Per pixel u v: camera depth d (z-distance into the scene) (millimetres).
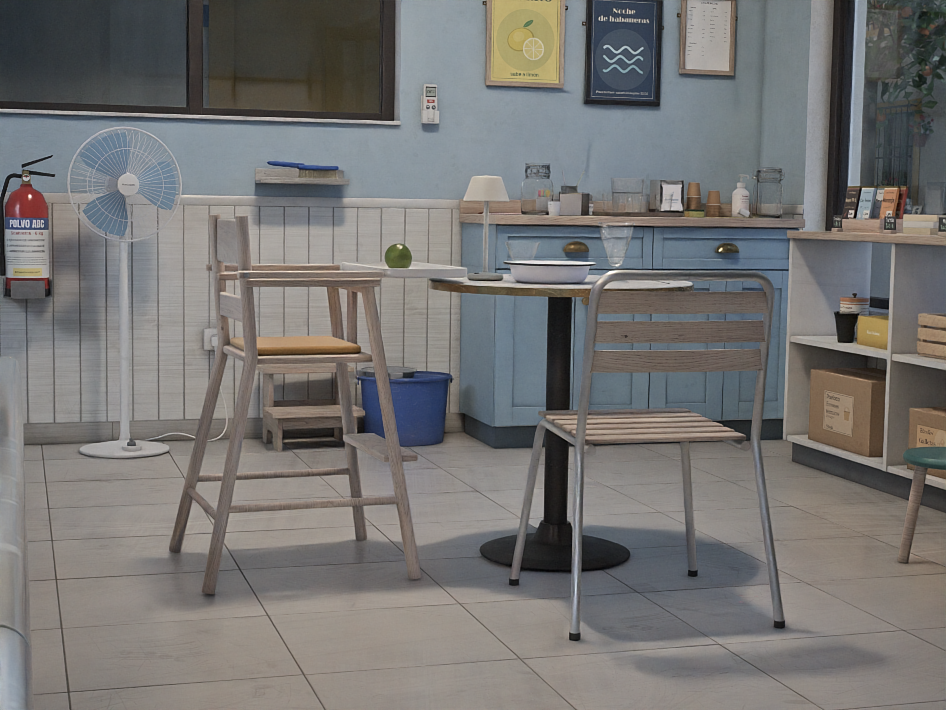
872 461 5135
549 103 6297
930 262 5019
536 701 2898
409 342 6221
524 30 6225
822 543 4315
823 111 6216
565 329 4036
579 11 6295
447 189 6208
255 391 6060
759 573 3946
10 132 5705
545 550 4022
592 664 3140
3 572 879
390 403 3793
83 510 4617
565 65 6301
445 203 6205
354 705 2860
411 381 5884
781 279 6138
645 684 3013
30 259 5595
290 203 6024
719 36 6473
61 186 5776
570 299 4040
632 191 6440
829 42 6193
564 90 6310
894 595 3741
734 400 6131
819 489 5152
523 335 5856
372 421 5937
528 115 6276
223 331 3988
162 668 3067
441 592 3703
